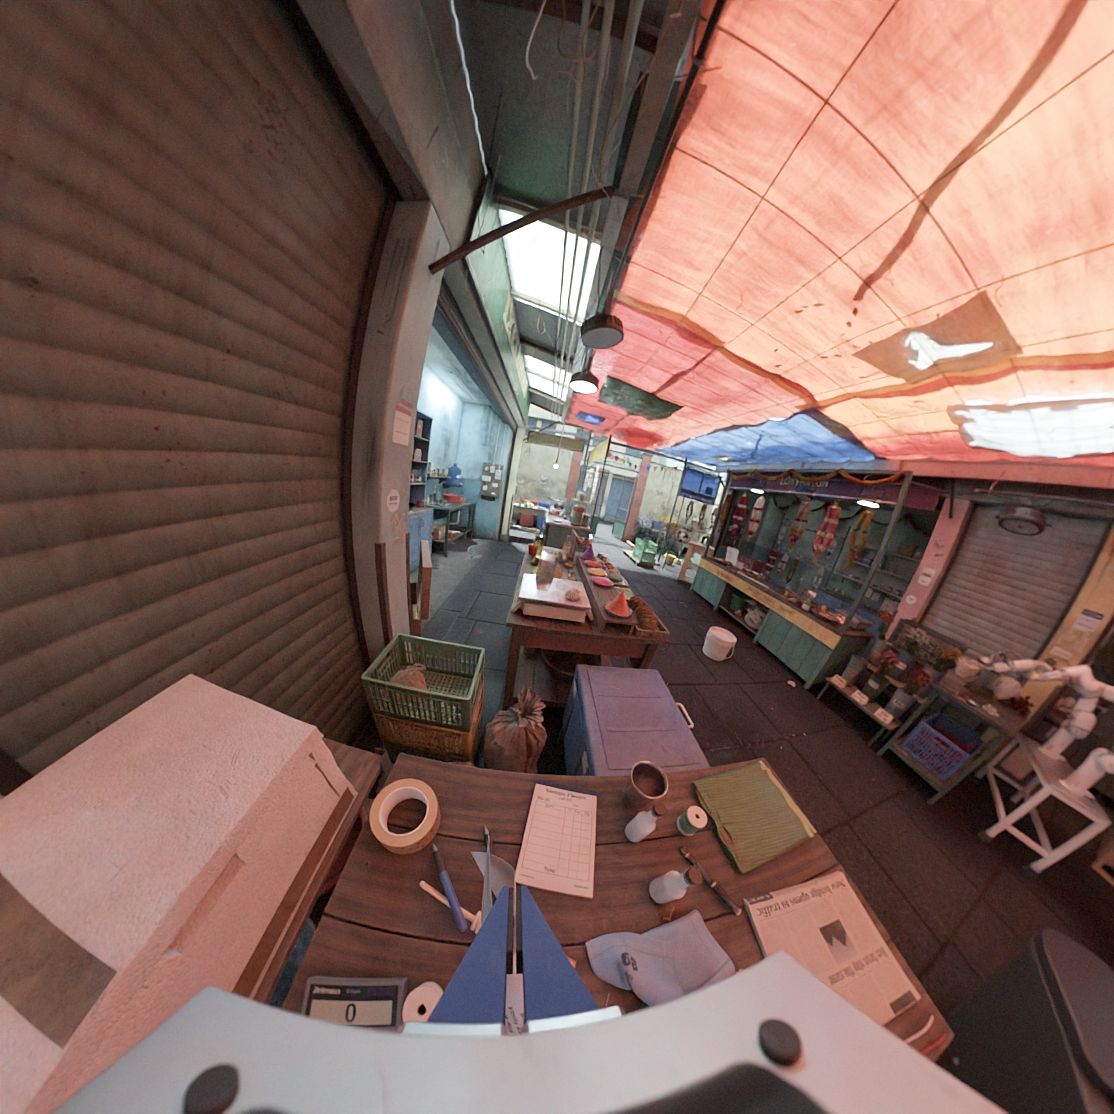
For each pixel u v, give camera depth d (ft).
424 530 10.220
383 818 0.900
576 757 2.607
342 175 0.909
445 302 3.395
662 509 25.191
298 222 0.885
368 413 2.351
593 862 0.931
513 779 1.370
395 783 1.049
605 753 2.175
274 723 0.750
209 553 1.164
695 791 1.378
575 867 0.901
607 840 1.065
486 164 1.851
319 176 0.781
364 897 0.595
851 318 2.153
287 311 1.197
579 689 3.106
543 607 3.712
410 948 0.480
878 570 8.638
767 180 1.142
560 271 3.873
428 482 12.012
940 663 3.299
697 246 2.235
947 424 2.688
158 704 0.536
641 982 0.427
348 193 1.054
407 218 1.569
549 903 0.744
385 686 2.405
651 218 2.031
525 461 23.181
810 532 12.998
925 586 4.821
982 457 2.827
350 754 1.274
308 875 0.591
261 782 0.537
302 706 2.129
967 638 3.601
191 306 0.615
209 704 0.666
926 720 3.028
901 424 3.600
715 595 11.901
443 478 13.272
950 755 2.247
